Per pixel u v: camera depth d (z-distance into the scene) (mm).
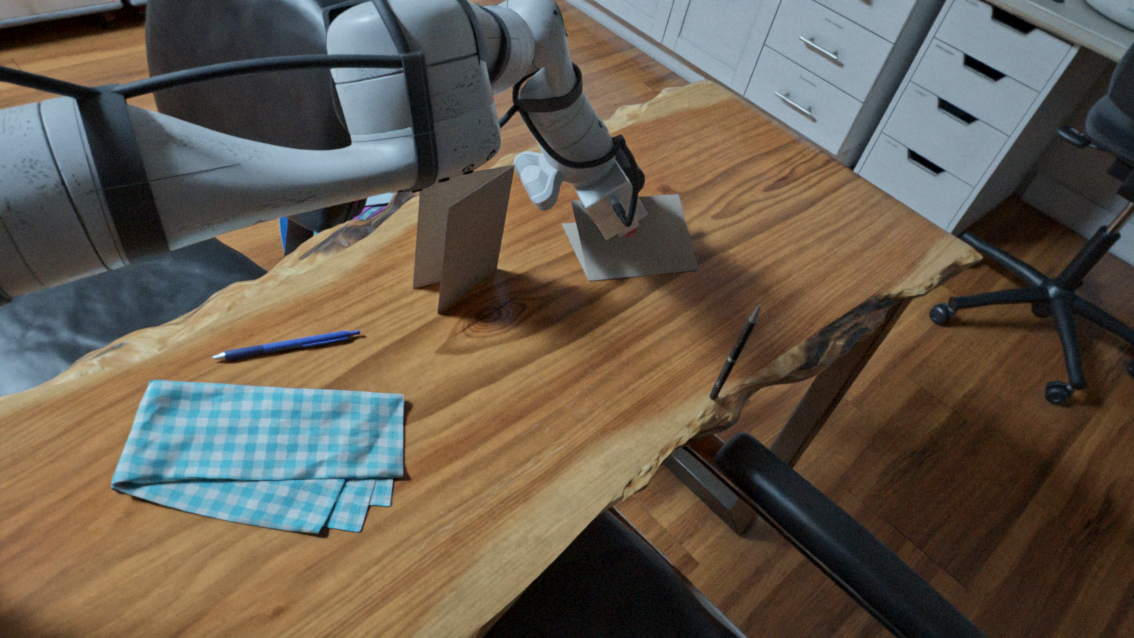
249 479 683
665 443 798
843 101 2433
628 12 2903
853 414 1924
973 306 2153
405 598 644
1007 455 1919
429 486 718
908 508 1758
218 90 1139
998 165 2234
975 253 1130
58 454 678
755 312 755
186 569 630
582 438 785
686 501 1669
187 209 417
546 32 740
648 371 862
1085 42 1932
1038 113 2151
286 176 441
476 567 673
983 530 1752
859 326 992
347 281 876
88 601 601
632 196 850
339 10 492
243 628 607
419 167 461
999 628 1592
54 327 1142
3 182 377
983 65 2432
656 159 1150
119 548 632
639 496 1658
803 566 1611
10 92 2209
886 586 820
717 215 1081
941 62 2226
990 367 2129
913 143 2375
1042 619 1623
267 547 654
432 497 711
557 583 942
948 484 1825
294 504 678
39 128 388
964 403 2017
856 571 832
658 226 996
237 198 428
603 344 878
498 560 681
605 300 927
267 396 737
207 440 702
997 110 2170
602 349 872
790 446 1418
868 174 2519
